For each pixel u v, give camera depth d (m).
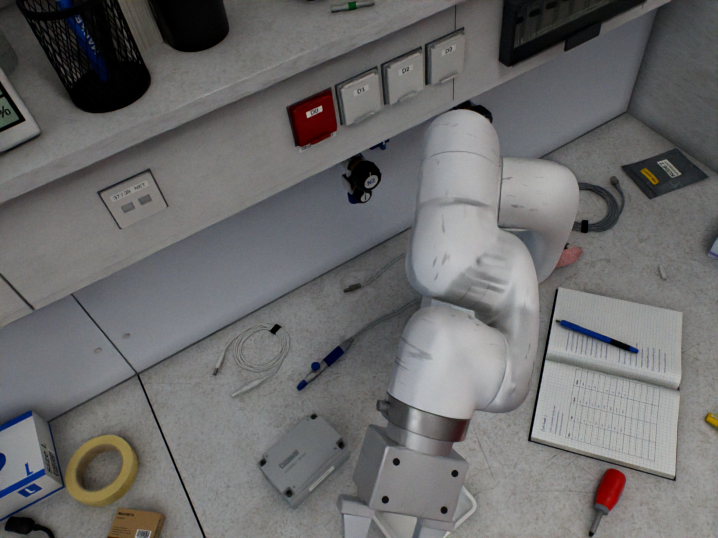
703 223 1.190
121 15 0.529
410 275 0.561
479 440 0.974
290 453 0.933
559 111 1.262
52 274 0.647
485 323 0.580
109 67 0.571
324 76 0.662
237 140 0.658
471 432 0.983
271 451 0.938
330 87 0.676
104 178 0.604
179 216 0.685
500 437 0.973
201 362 1.112
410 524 0.905
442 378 0.502
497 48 0.776
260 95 0.635
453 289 0.549
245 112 0.640
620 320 1.063
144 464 1.005
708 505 0.883
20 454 0.964
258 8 0.646
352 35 0.603
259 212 1.001
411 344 0.518
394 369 0.535
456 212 0.554
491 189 0.580
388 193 1.145
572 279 1.142
